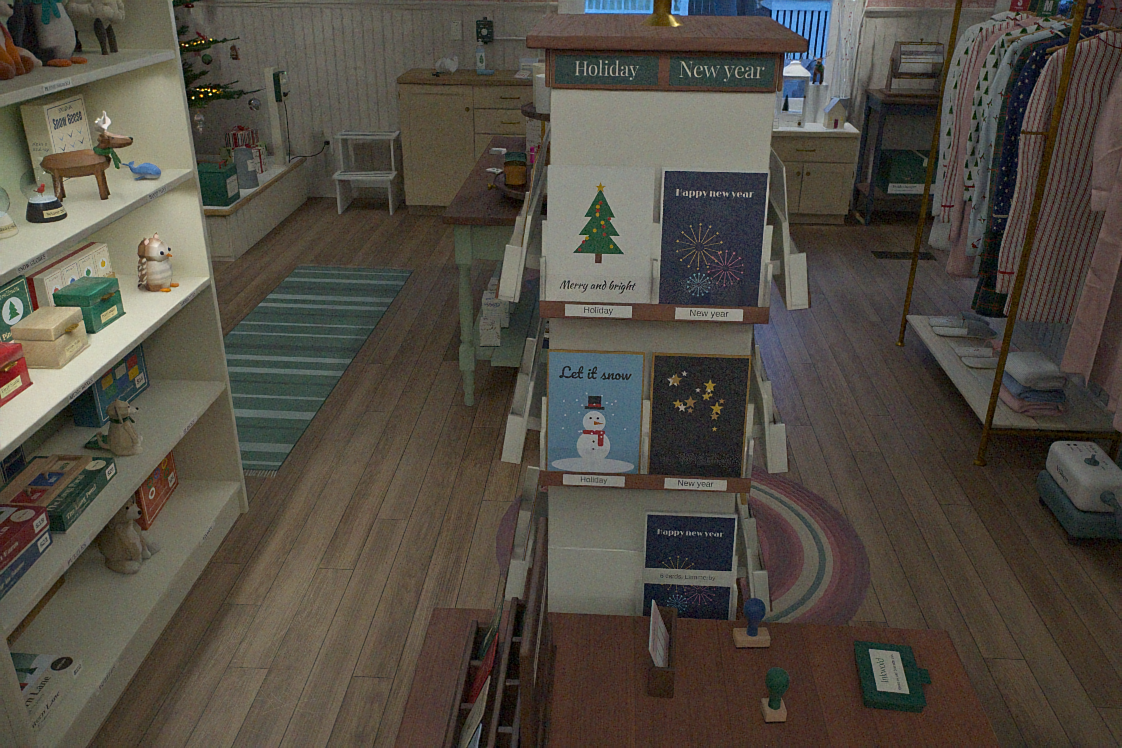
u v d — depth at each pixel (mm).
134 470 2416
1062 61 2976
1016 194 3155
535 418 1417
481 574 2813
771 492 3234
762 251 1214
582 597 1453
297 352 4269
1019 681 2430
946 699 1092
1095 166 2875
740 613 1579
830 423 3702
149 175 2500
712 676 1122
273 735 2245
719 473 1340
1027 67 3124
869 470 3380
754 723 1056
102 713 2275
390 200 6310
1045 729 2283
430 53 6327
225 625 2597
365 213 6382
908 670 1112
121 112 2571
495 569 2836
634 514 1432
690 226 1210
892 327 4614
